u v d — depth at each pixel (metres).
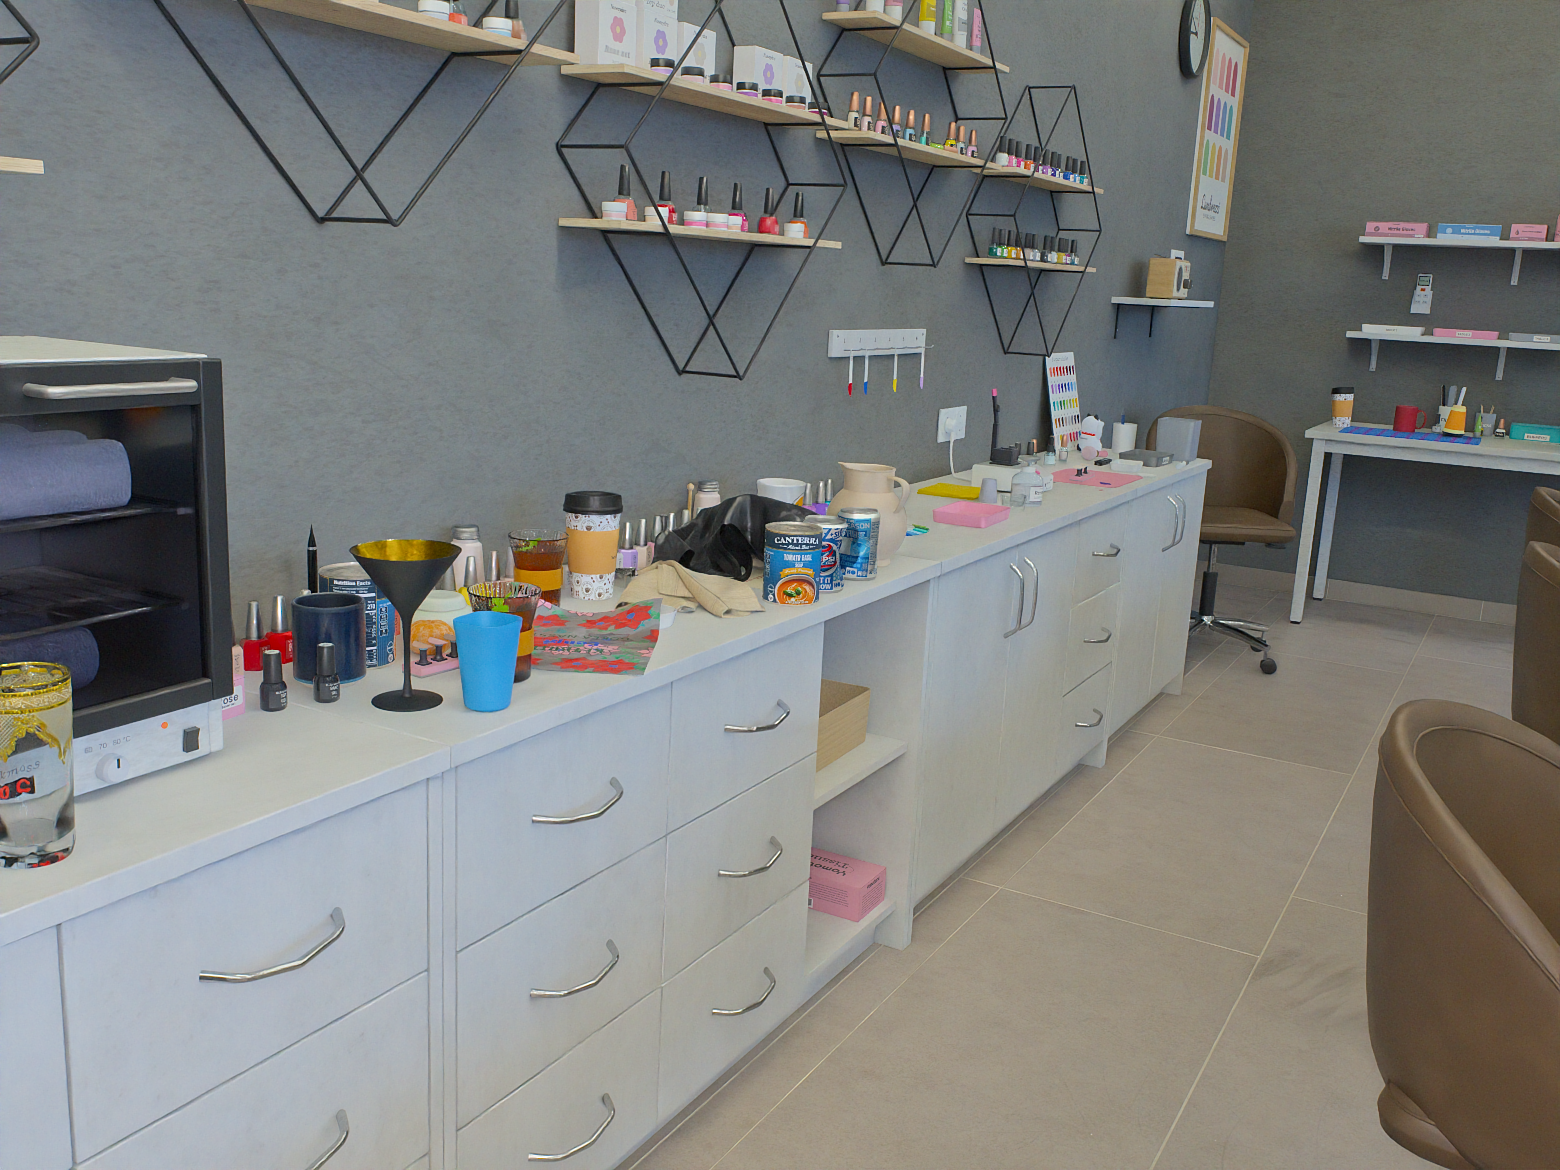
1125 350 4.864
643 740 1.732
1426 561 5.743
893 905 2.597
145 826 1.171
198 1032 1.192
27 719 1.051
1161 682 4.145
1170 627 4.140
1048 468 3.831
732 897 1.997
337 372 1.793
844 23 2.737
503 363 2.066
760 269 2.661
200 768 1.307
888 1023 2.359
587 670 1.685
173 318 1.573
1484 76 5.359
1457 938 1.323
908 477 3.410
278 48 1.641
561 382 2.191
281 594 1.767
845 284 2.972
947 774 2.685
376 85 1.778
